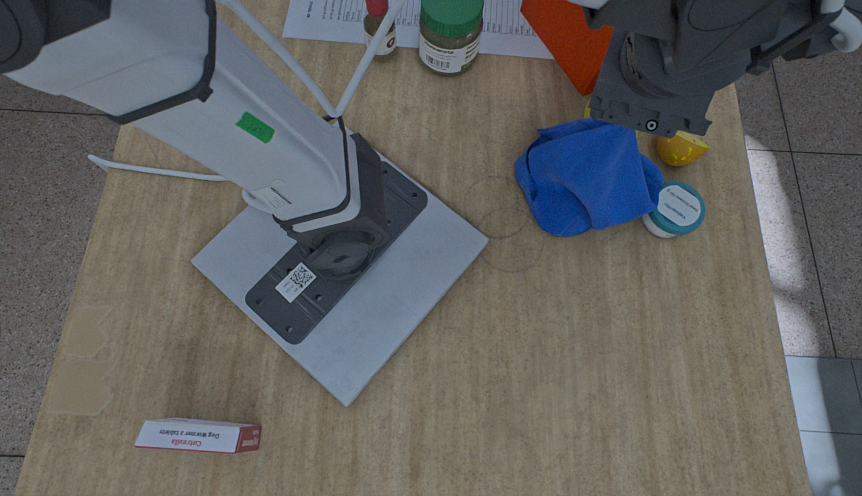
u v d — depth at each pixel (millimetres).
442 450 444
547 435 450
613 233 514
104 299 482
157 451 439
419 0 608
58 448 438
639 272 501
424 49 543
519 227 515
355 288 474
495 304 488
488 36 592
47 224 1413
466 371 467
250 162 262
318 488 432
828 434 1268
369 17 548
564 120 557
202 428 389
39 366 1287
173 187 522
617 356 474
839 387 1306
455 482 436
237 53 223
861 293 1395
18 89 1555
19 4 130
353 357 453
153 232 505
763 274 503
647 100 327
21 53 146
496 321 483
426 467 439
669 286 497
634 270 502
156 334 472
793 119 1576
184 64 190
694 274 502
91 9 148
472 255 487
